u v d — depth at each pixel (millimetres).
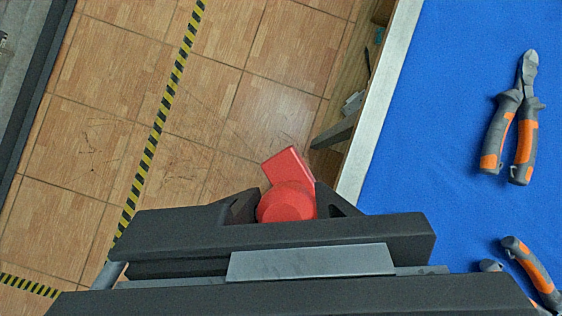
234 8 1191
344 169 346
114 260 70
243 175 1186
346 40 1209
